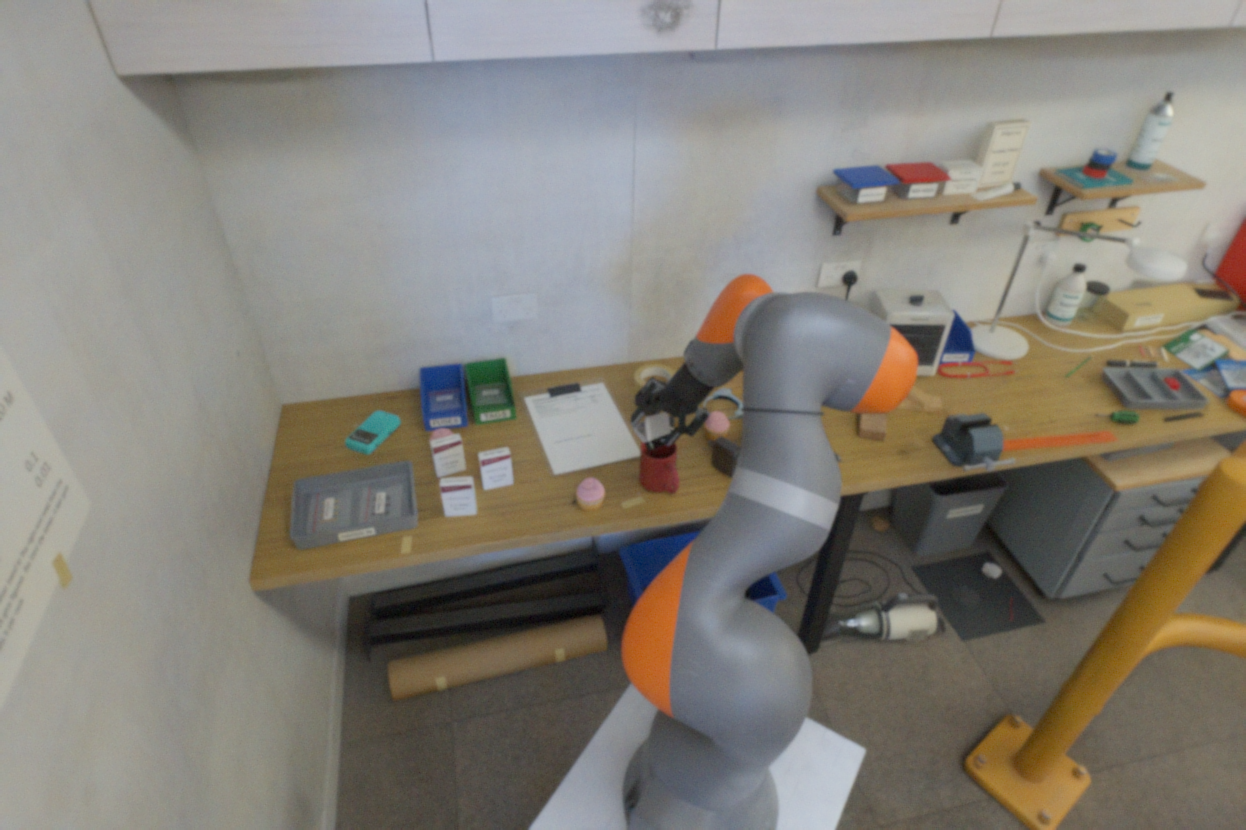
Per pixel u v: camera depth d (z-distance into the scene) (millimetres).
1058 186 2039
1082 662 1666
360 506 1633
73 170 1003
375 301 1799
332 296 1767
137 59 1166
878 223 1987
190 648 1171
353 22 1201
